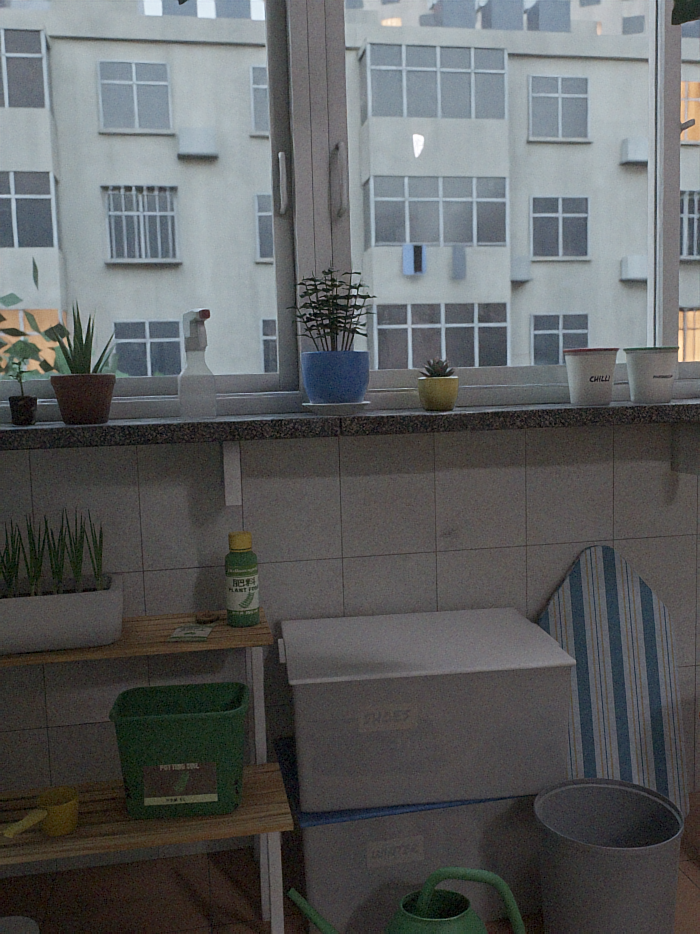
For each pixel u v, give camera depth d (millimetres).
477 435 1840
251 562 1602
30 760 1736
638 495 1920
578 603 1876
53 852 1275
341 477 1796
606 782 1515
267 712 1815
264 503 1772
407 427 1584
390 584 1837
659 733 1885
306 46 1723
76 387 1532
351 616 1828
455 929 1317
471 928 1328
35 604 1485
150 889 1695
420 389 1688
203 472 1744
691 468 1848
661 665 1898
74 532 1710
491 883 1341
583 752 1853
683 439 1873
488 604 1881
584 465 1890
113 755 1765
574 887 1336
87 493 1707
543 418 1630
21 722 1726
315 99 1736
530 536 1883
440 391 1665
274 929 1354
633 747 1873
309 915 1354
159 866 1774
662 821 1446
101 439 1489
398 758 1563
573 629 1870
